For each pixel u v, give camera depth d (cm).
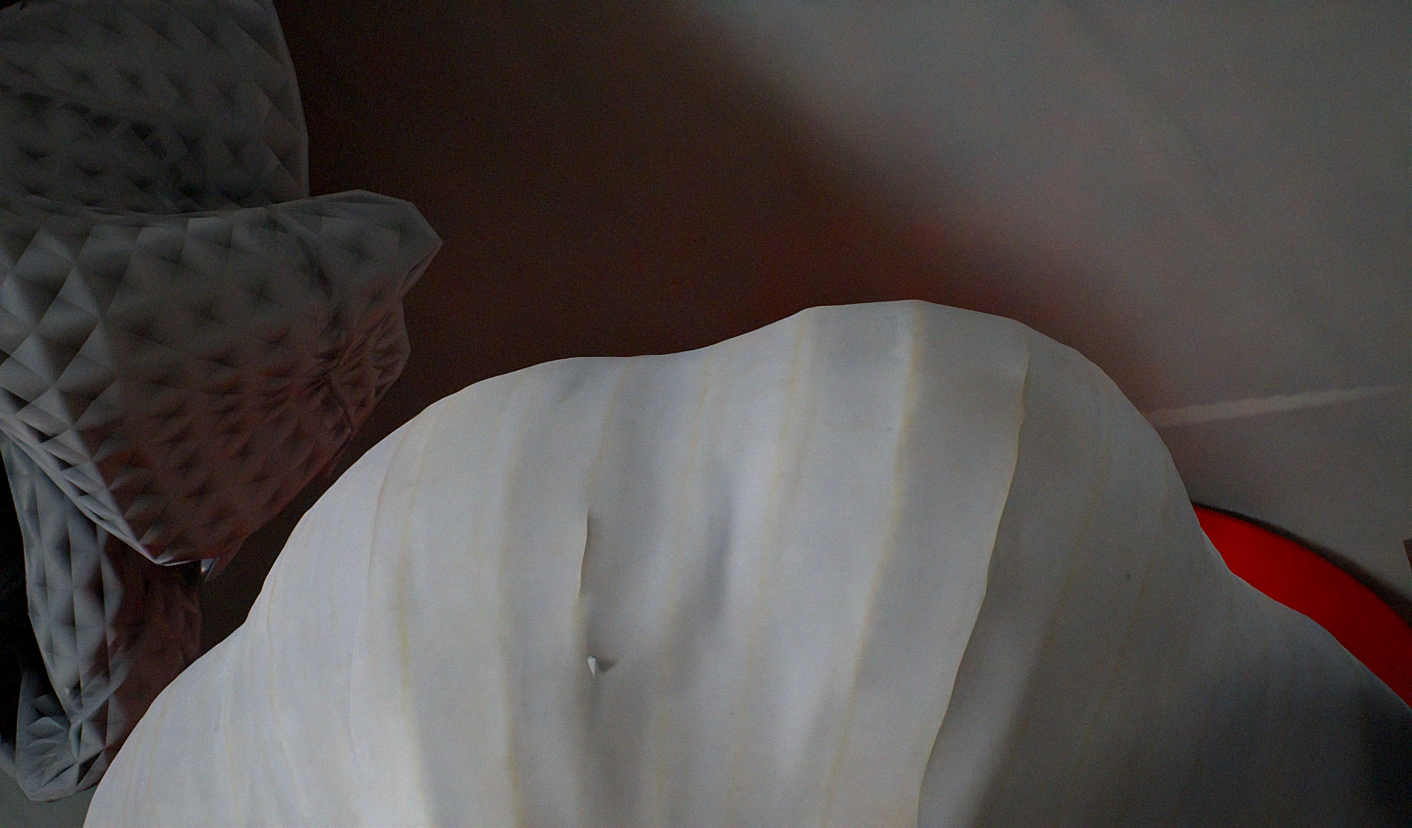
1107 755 7.8
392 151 26.6
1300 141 23.6
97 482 22.1
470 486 8.2
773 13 24.2
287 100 23.1
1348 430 25.6
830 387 8.3
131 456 21.9
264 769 8.1
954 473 8.0
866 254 25.8
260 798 8.1
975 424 8.2
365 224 22.0
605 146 25.8
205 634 32.5
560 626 7.7
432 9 25.2
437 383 28.5
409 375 28.6
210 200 22.3
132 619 26.4
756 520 8.0
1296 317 24.9
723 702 7.7
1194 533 8.6
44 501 26.2
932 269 25.7
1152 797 8.0
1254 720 8.4
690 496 8.1
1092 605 7.9
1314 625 9.3
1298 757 8.3
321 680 8.0
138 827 8.6
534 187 26.4
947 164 24.8
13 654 30.8
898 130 24.7
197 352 21.0
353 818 7.7
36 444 21.8
